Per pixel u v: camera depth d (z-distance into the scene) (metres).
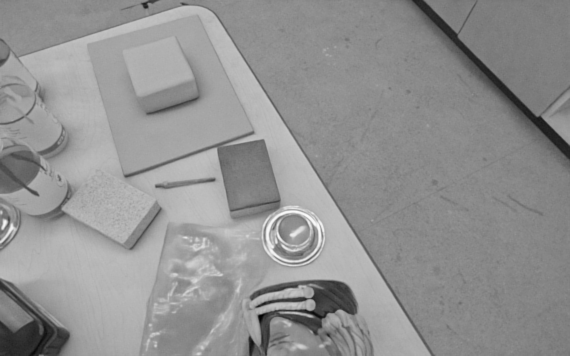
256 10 1.728
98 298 0.471
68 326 0.456
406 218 1.283
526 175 1.371
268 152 0.574
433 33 1.690
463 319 1.140
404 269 1.204
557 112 1.357
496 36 1.375
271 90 1.519
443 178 1.357
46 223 0.514
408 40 1.666
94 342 0.449
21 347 0.383
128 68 0.571
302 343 0.348
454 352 1.097
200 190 0.542
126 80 0.618
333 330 0.350
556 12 1.157
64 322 0.458
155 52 0.584
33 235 0.506
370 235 1.252
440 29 1.703
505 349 1.105
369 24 1.705
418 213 1.293
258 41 1.640
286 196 0.541
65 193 0.504
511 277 1.201
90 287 0.477
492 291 1.180
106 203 0.494
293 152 0.575
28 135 0.504
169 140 0.568
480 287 1.184
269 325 0.373
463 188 1.341
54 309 0.464
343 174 1.354
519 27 1.283
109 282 0.481
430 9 1.707
